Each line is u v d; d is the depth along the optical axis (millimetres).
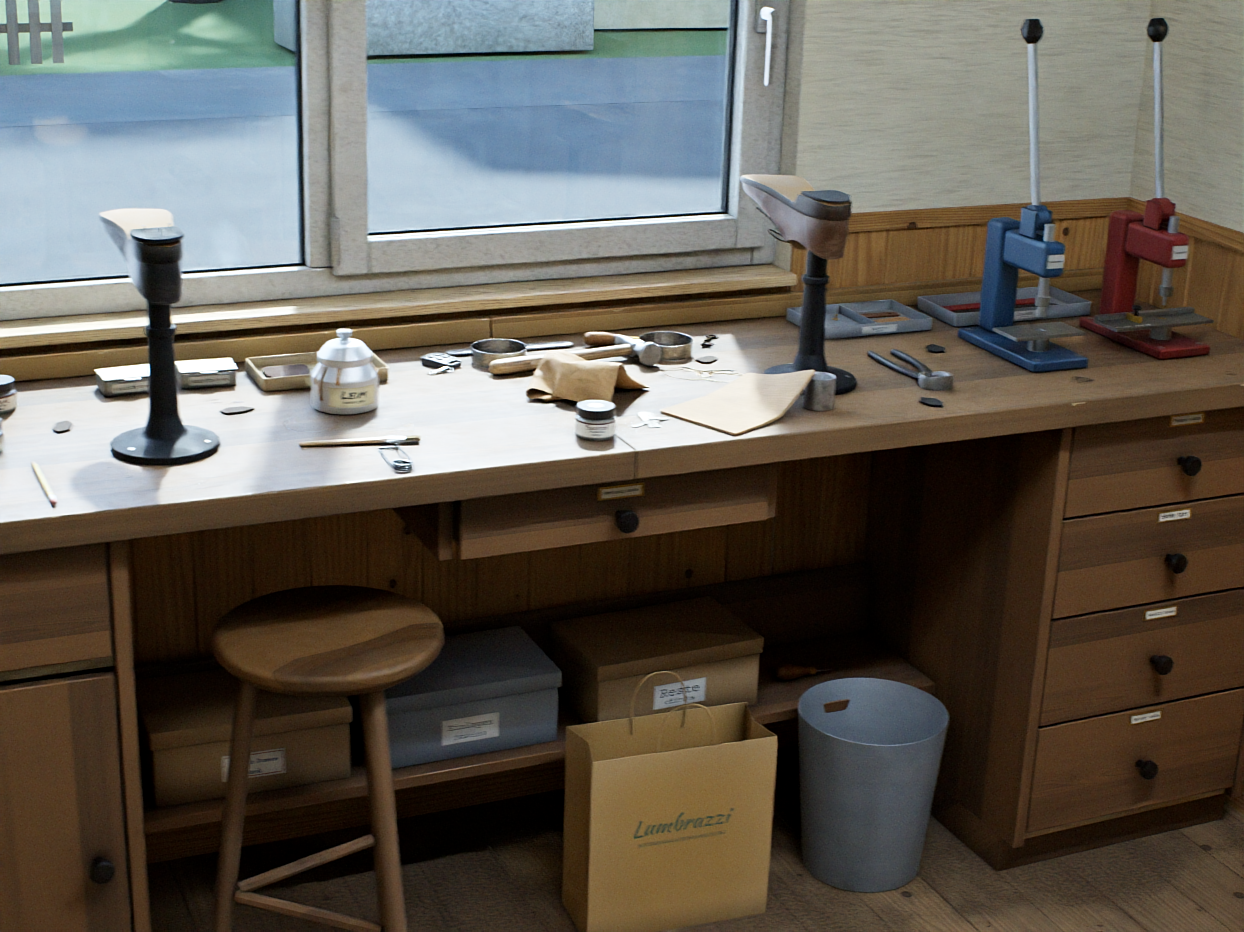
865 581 3666
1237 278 3465
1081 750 3305
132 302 3046
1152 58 3613
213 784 2997
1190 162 3548
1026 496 3170
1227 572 3314
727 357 3170
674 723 3193
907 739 3408
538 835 3443
